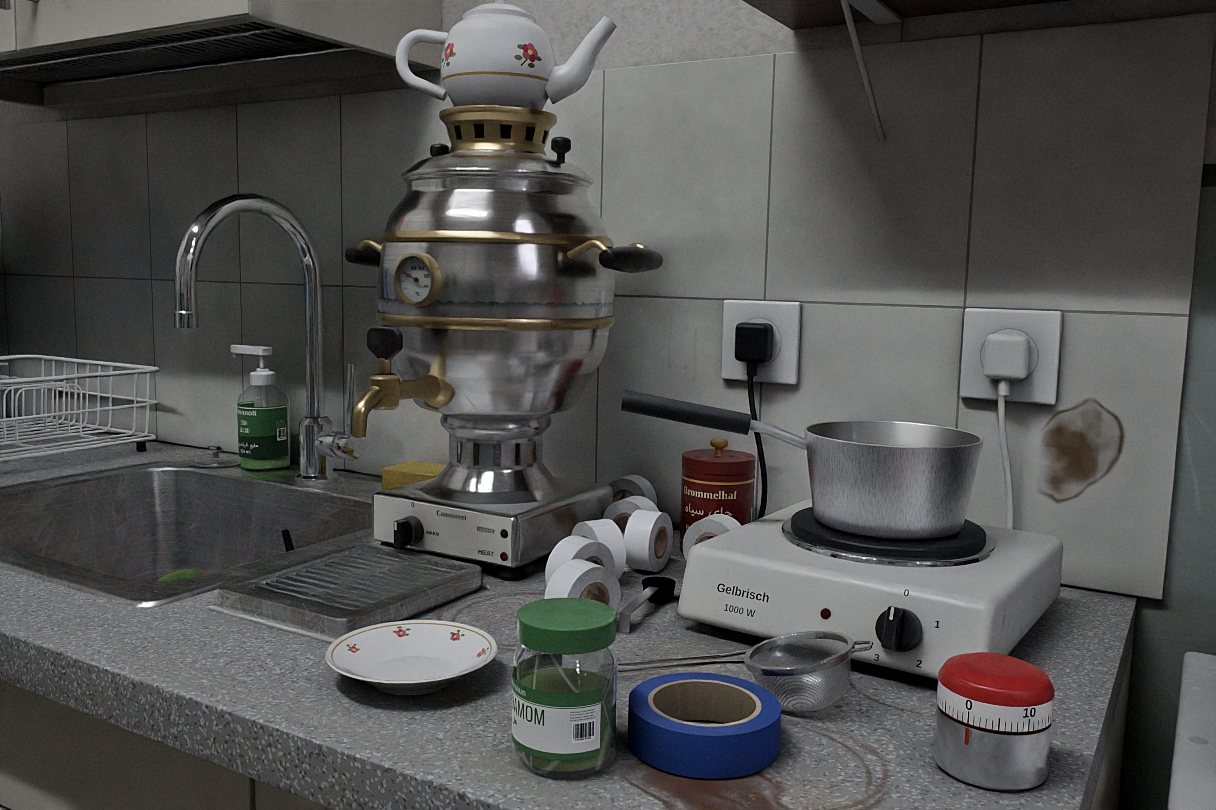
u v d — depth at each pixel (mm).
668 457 1143
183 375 1556
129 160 1572
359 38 1138
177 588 879
